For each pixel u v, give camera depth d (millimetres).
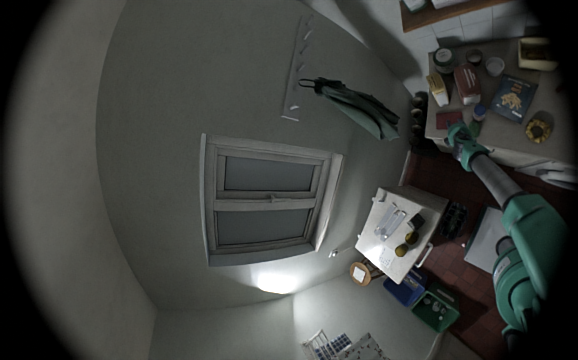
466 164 233
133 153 384
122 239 398
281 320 780
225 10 373
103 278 221
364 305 917
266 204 810
